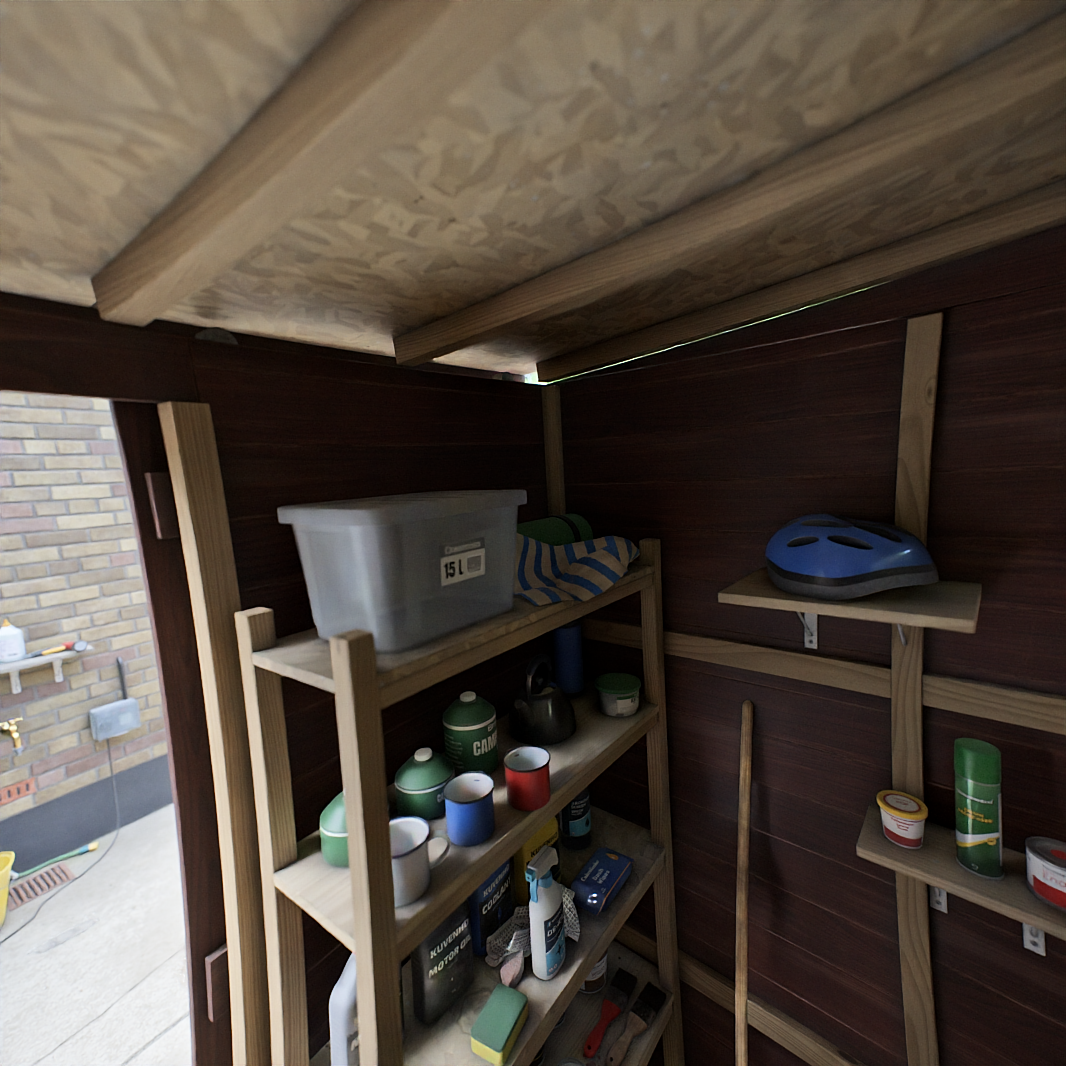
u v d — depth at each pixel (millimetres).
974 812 1005
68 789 3091
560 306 910
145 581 890
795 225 865
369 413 1114
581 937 1221
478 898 1172
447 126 538
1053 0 533
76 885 2871
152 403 883
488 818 950
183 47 441
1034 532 988
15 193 603
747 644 1289
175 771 933
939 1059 1221
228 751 913
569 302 896
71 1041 2142
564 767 1150
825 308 1118
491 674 1428
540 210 705
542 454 1552
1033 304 954
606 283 836
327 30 433
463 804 924
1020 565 1005
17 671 2845
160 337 847
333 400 1054
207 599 875
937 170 780
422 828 887
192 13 417
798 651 1232
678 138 604
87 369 788
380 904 765
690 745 1443
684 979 1541
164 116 505
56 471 2977
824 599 975
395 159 577
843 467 1136
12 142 533
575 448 1524
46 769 3021
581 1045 1409
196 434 855
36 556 2935
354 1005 954
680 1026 1551
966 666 1070
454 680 1327
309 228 691
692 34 477
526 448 1497
